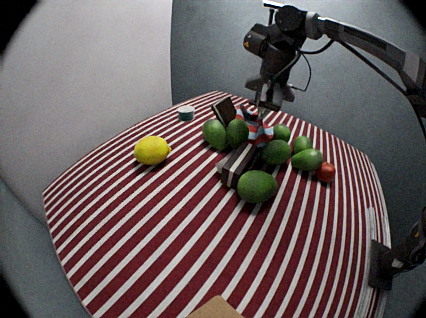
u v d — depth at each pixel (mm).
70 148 344
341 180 395
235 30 609
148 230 250
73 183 288
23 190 174
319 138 576
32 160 205
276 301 172
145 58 454
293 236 264
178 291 179
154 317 137
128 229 242
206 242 249
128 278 176
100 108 400
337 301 147
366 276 165
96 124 412
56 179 281
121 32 302
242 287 193
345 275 186
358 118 530
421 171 314
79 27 163
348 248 232
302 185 368
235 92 856
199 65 858
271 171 396
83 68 268
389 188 543
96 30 222
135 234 238
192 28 699
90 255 182
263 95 246
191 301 169
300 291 181
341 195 349
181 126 521
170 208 291
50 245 230
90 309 103
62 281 163
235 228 274
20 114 120
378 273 141
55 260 204
